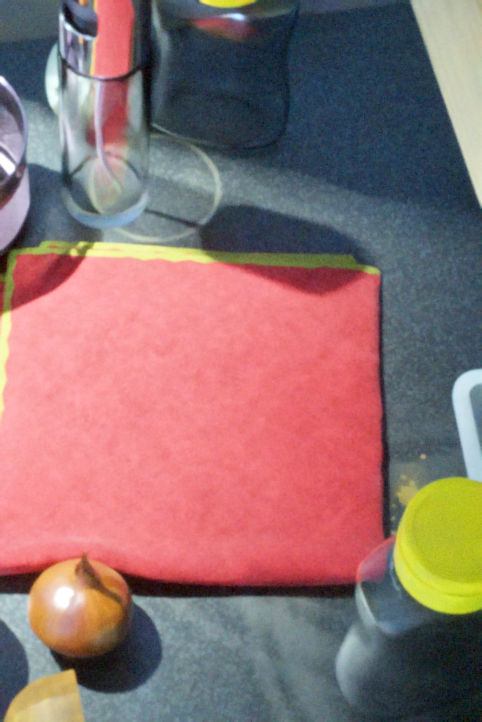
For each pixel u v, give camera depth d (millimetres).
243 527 928
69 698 836
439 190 1036
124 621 884
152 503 932
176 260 997
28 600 892
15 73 1060
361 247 1017
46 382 961
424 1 443
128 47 900
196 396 961
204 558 916
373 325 987
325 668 907
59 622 875
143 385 962
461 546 788
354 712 897
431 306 1002
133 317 980
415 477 955
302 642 912
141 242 1012
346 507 935
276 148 1044
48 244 1002
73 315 979
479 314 1001
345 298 991
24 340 972
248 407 959
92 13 882
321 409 960
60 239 1011
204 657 907
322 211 1026
